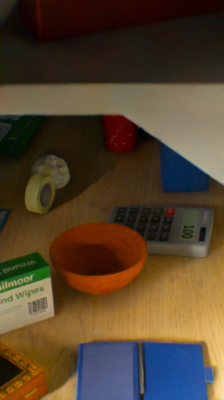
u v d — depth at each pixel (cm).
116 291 100.1
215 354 89.2
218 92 50.7
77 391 83.4
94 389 83.4
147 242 106.4
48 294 94.2
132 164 128.5
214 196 119.0
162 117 64.8
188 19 61.8
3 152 129.7
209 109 51.3
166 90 50.9
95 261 103.6
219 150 65.9
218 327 93.2
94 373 85.6
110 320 95.2
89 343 89.9
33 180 114.1
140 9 60.1
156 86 50.8
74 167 128.4
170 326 93.8
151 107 51.6
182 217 111.0
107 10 59.0
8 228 113.5
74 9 57.9
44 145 135.5
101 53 55.8
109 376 85.1
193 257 105.7
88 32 59.3
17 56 56.0
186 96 51.0
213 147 65.8
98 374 85.4
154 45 56.9
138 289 100.2
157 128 65.3
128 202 118.4
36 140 137.3
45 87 51.5
